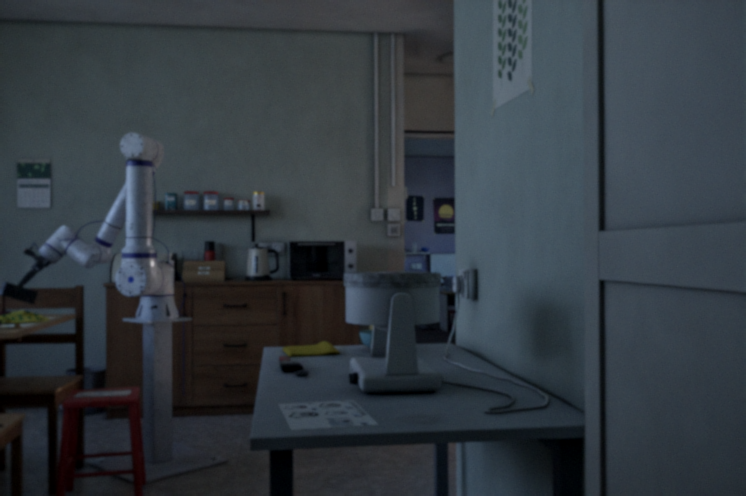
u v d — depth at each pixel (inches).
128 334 175.51
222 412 179.61
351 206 200.62
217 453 145.58
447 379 65.26
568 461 49.01
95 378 180.79
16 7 179.48
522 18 66.52
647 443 30.51
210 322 178.07
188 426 168.32
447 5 179.56
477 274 82.08
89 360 191.35
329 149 199.88
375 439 46.09
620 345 33.02
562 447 48.95
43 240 189.94
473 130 83.56
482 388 60.24
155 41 193.86
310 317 181.29
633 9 31.68
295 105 198.69
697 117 26.65
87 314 191.33
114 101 192.42
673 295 28.34
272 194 197.79
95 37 191.84
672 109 28.42
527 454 65.82
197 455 142.15
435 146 420.58
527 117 65.42
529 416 50.50
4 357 135.24
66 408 110.80
